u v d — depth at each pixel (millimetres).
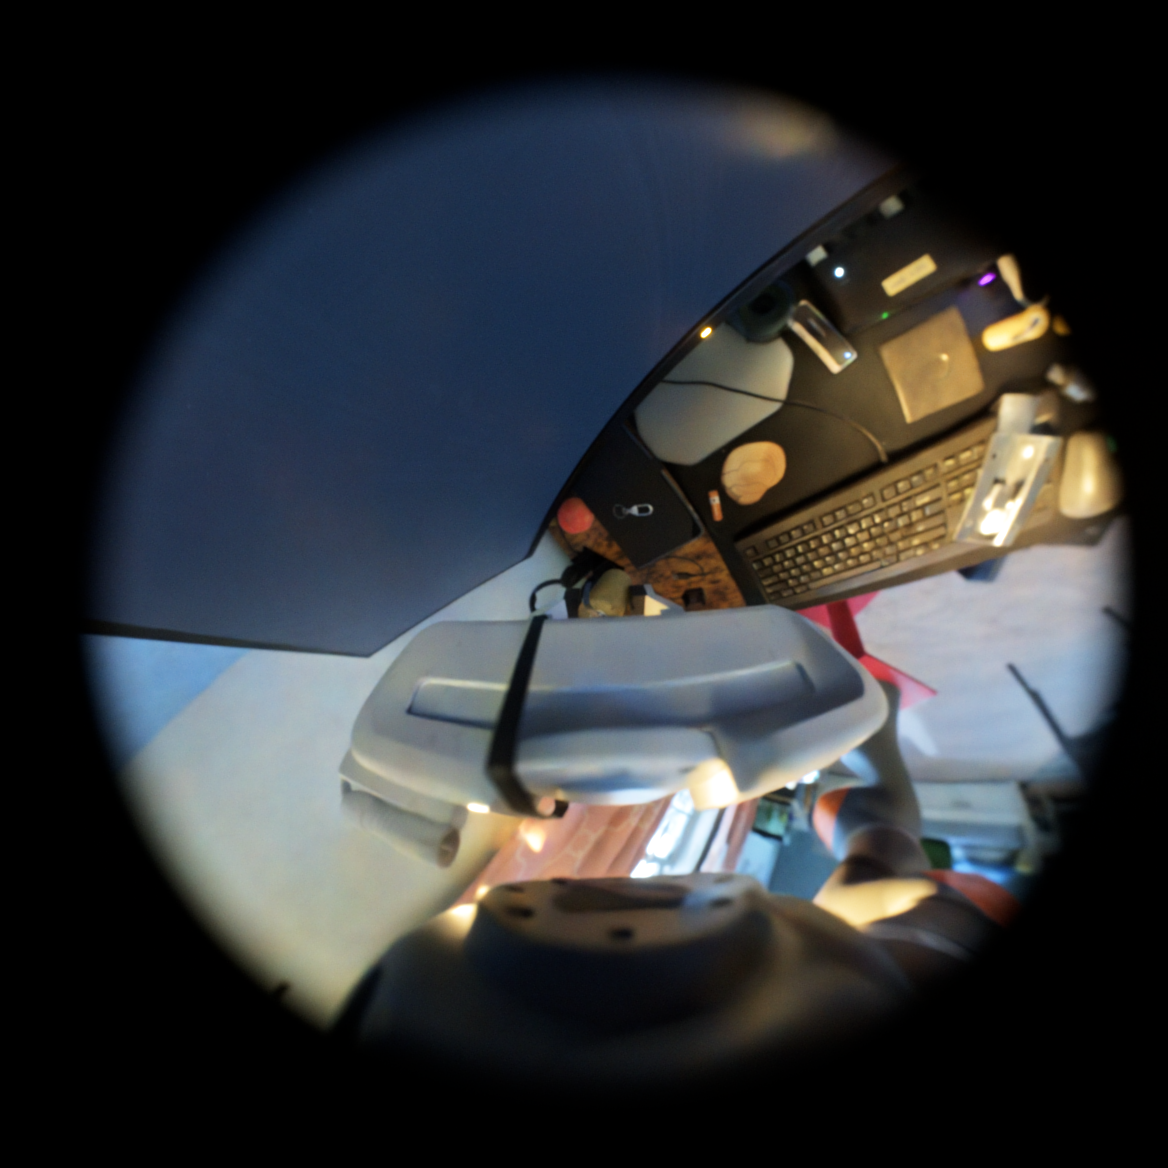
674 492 310
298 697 192
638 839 387
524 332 55
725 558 352
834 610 636
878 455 129
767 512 265
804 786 1044
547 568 669
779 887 958
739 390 182
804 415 163
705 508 323
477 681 60
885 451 121
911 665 558
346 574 98
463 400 71
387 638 228
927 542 117
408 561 151
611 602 113
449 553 198
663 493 318
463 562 241
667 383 225
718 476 280
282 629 67
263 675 150
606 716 53
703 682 60
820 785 1329
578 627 85
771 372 150
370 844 165
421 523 128
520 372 75
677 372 209
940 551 108
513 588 584
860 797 189
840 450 158
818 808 245
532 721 51
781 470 214
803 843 1241
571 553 614
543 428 129
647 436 294
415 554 152
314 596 82
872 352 74
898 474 113
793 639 67
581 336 70
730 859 563
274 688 160
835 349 92
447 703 54
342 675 269
